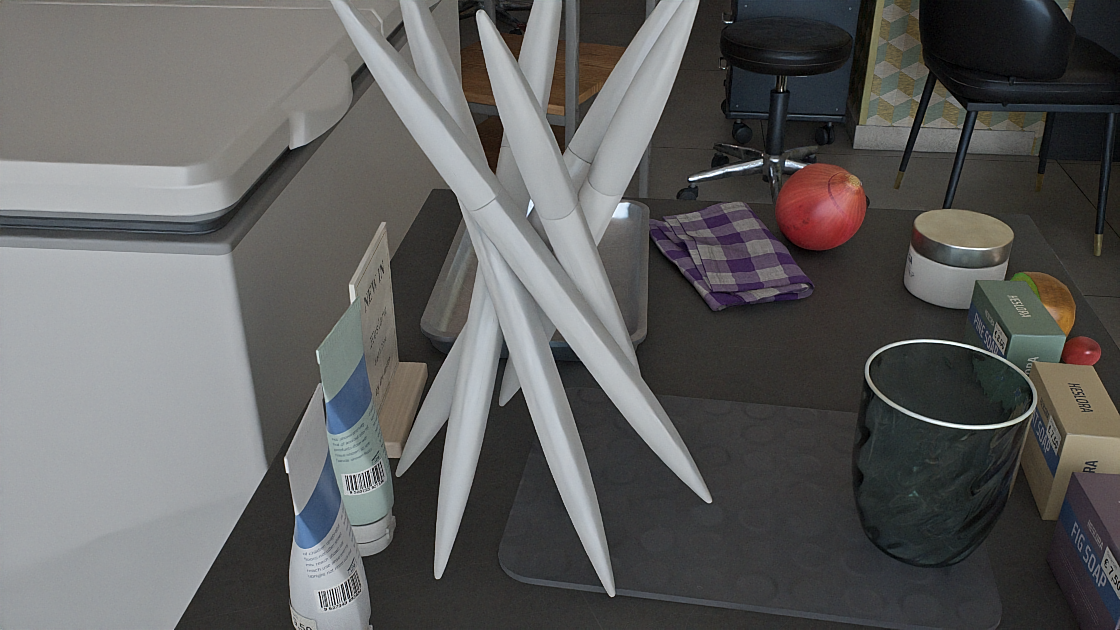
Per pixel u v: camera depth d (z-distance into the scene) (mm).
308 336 1102
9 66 1102
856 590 524
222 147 885
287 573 542
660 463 615
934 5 2532
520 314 504
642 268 798
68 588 1093
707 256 838
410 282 827
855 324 766
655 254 870
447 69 500
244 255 916
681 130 3520
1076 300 797
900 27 3163
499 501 592
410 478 610
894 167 3216
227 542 563
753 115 3321
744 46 2677
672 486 596
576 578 532
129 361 942
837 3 3123
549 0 521
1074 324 765
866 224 921
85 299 914
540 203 459
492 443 640
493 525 574
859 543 554
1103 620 482
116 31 1229
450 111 498
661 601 523
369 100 1301
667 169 3208
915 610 512
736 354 730
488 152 2620
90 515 1039
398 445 621
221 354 929
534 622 511
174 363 939
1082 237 2770
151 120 947
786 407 665
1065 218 2878
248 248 925
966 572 535
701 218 907
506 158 523
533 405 509
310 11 1314
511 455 629
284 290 1022
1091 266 2620
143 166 853
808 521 570
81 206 866
